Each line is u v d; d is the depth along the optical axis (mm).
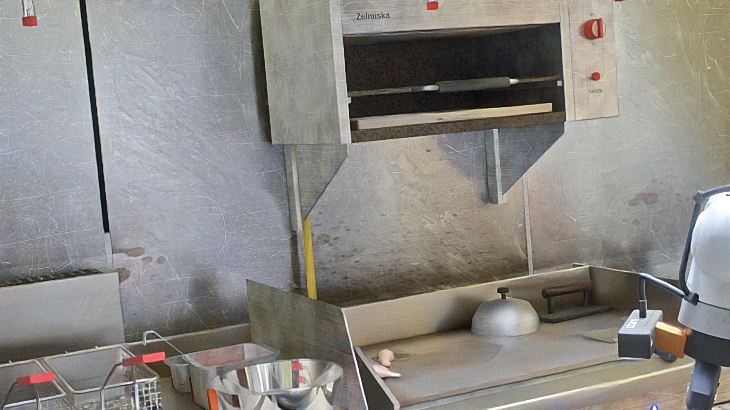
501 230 3033
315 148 2592
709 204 1056
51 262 2502
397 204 2886
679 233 3314
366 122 2359
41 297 2297
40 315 2298
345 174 2815
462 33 2587
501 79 2424
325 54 2336
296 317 2323
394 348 2597
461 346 2562
